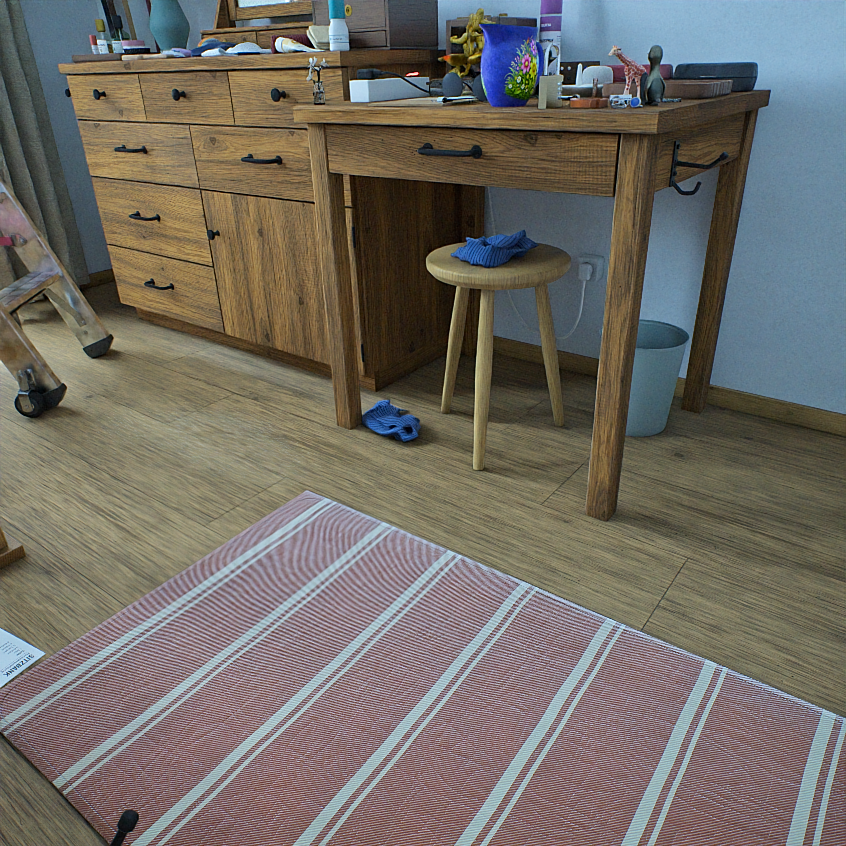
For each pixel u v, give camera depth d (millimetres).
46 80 2681
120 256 2431
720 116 1259
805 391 1700
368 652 1100
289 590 1235
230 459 1664
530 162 1200
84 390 2048
